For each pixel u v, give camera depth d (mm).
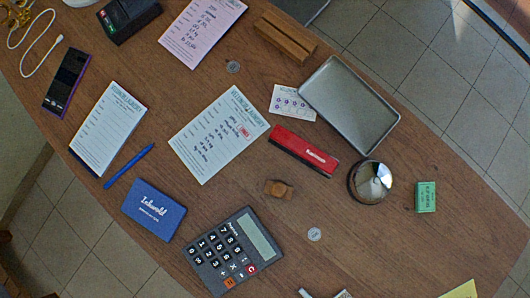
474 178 617
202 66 666
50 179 1506
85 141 639
